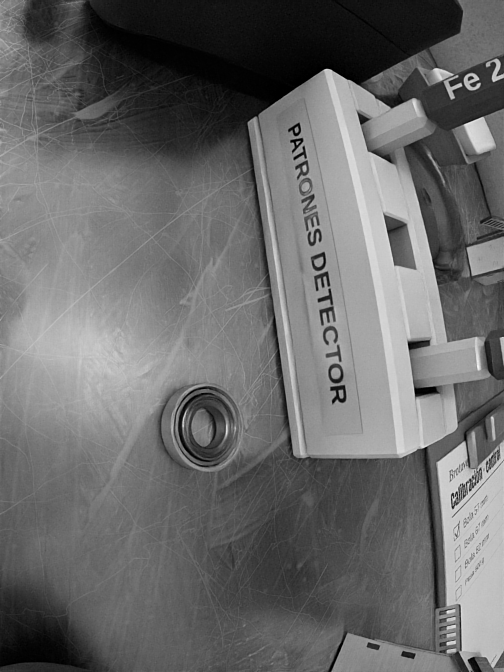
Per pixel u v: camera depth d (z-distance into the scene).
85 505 0.123
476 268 0.362
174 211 0.164
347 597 0.193
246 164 0.195
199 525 0.149
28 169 0.125
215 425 0.161
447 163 0.340
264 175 0.192
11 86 0.121
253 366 0.178
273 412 0.181
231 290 0.177
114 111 0.151
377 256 0.152
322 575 0.185
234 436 0.156
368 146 0.171
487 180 0.458
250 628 0.153
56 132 0.133
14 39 0.121
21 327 0.119
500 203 0.449
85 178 0.140
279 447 0.180
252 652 0.151
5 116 0.120
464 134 0.317
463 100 0.134
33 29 0.127
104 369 0.136
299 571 0.176
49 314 0.126
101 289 0.140
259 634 0.155
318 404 0.171
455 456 0.281
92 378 0.133
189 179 0.172
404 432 0.146
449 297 0.321
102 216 0.143
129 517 0.132
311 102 0.167
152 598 0.130
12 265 0.119
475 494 0.300
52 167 0.132
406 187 0.182
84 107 0.142
